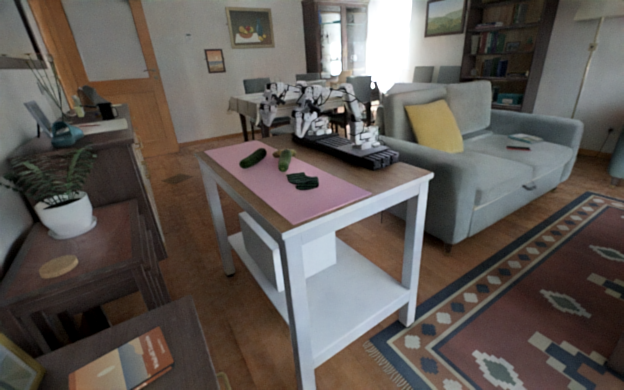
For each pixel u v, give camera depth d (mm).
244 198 896
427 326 1296
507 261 1662
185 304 834
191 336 734
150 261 1016
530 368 1103
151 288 1011
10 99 1434
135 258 915
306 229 745
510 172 1760
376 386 1077
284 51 4811
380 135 2124
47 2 3029
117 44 3436
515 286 1485
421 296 1463
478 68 3893
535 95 3401
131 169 1412
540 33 3031
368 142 1154
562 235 1861
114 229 1087
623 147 2271
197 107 4358
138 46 3543
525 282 1507
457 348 1193
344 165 1122
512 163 1889
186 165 3579
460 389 1048
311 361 948
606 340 1191
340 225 830
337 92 1002
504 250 1754
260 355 1214
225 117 4626
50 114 2028
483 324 1290
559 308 1348
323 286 1236
